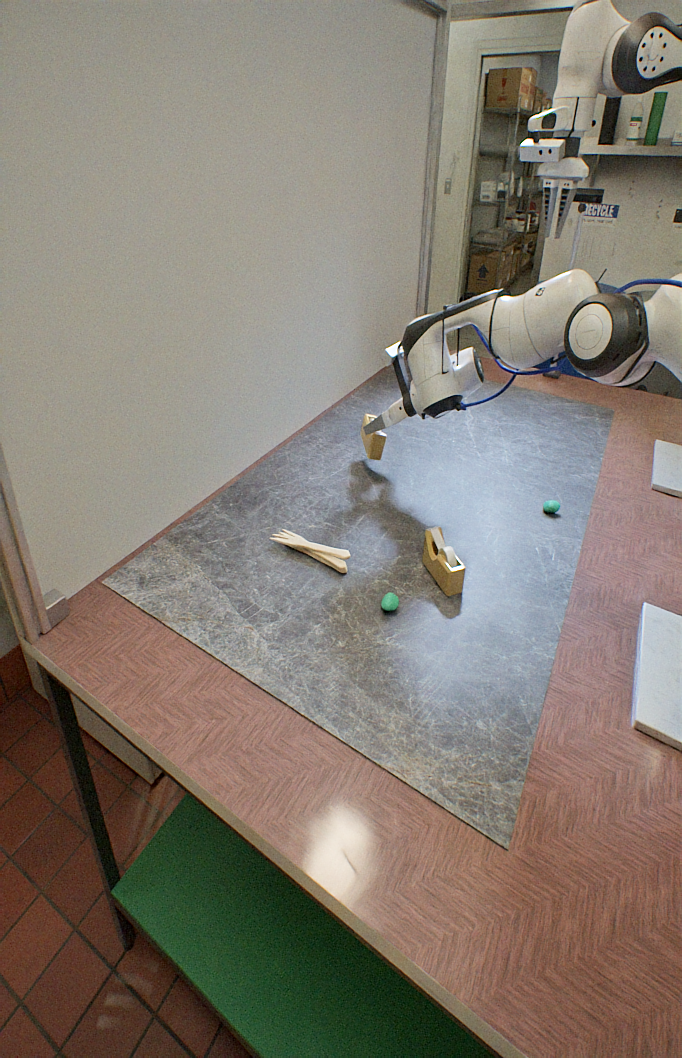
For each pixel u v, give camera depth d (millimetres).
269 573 1062
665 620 954
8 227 769
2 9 705
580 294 873
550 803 701
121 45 860
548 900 611
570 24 1013
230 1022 1049
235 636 925
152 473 1118
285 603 994
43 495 908
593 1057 506
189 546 1129
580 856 649
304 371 1564
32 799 1649
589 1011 533
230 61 1067
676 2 2953
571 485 1361
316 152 1387
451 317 1065
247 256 1236
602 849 656
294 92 1260
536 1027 522
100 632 931
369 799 702
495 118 6559
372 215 1728
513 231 7265
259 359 1360
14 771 1721
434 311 5714
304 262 1445
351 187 1577
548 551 1136
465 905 605
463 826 676
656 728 775
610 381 856
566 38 1024
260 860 1285
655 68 944
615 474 1417
